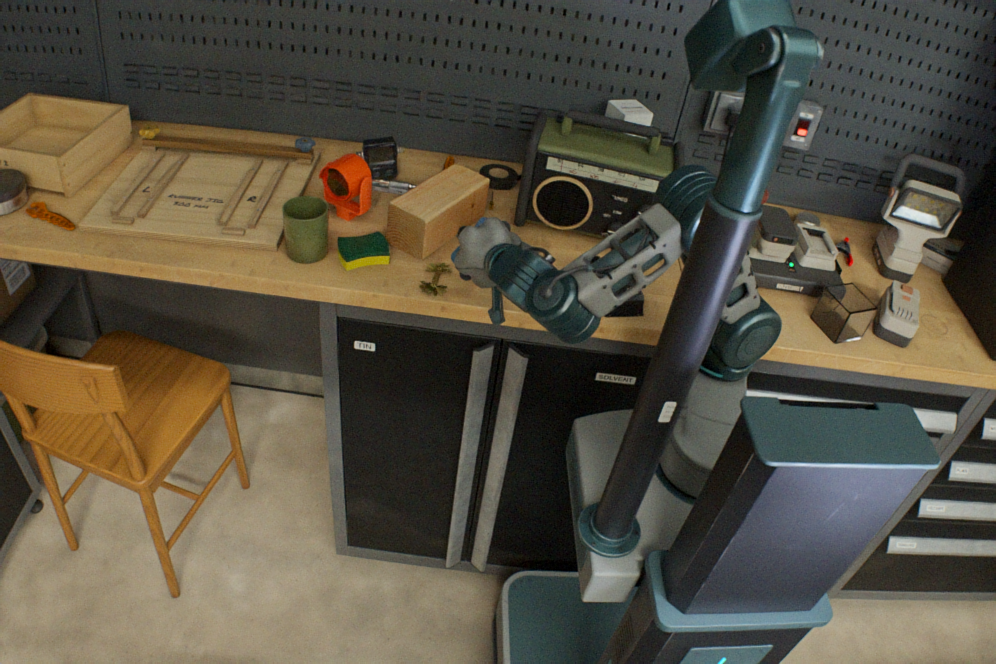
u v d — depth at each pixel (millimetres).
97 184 1366
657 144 1337
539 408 1407
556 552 1736
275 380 2249
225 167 1440
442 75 1515
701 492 802
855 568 1766
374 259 1276
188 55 1489
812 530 747
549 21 1431
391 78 1522
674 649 893
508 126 1582
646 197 1342
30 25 1430
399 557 1782
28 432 1447
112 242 1229
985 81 1518
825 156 1593
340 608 1739
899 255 1469
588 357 1316
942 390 1340
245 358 2170
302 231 1210
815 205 1677
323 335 1306
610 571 929
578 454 1081
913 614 1918
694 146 1598
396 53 1485
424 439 1481
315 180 1477
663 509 1019
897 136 1546
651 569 904
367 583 1806
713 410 1075
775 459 666
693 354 731
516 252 1009
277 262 1251
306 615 1708
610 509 915
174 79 1526
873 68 1448
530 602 1566
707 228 649
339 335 1307
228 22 1441
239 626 1652
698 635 869
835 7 1371
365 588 1794
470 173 1402
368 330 1296
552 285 892
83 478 1697
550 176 1352
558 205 1384
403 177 1531
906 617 1909
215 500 1918
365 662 1640
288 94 1550
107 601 1625
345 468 1557
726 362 1083
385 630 1713
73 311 2077
